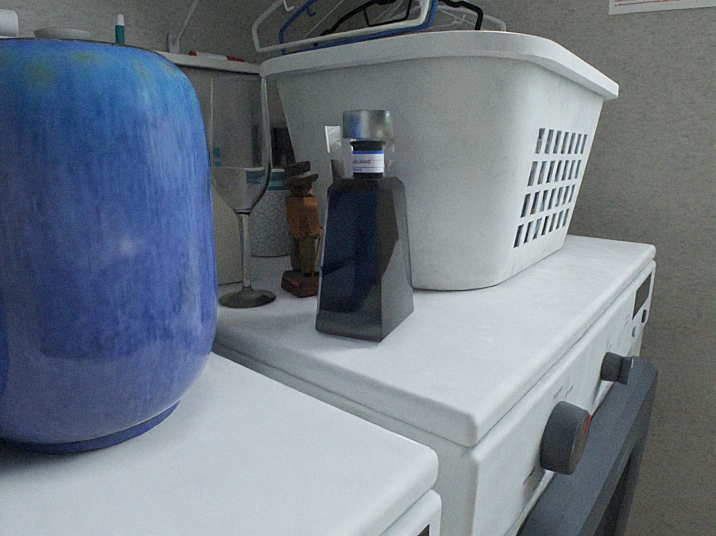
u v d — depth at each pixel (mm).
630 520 1089
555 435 379
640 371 667
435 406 295
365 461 239
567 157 626
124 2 883
